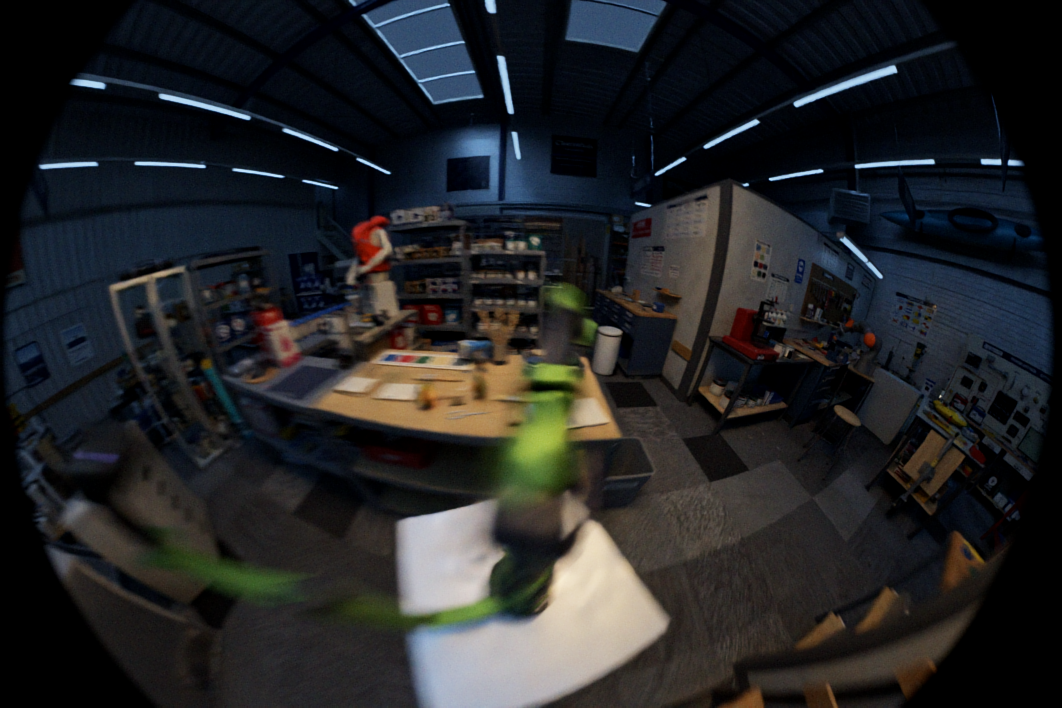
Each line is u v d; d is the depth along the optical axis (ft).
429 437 2.121
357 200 19.727
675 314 7.556
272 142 8.172
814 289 4.605
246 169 5.954
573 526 0.343
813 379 4.135
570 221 15.489
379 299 5.806
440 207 20.165
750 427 5.261
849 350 4.383
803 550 1.363
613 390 7.831
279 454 3.618
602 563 1.309
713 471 4.094
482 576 1.214
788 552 1.539
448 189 19.751
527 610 0.830
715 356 6.181
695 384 6.473
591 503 0.437
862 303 4.497
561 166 18.595
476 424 2.221
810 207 7.706
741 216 4.314
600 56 7.613
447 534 1.537
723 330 5.794
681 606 1.603
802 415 4.444
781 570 1.316
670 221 7.328
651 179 10.283
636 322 7.582
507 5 3.910
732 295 5.313
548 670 0.515
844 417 2.312
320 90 6.204
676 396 7.232
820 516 1.725
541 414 0.540
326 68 4.629
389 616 0.418
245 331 3.942
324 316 5.043
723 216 4.557
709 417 6.050
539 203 19.718
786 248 4.431
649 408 6.764
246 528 1.555
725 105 7.774
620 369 9.366
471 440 2.102
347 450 3.221
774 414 5.587
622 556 2.706
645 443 5.330
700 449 4.854
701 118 10.542
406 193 19.828
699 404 6.768
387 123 13.914
